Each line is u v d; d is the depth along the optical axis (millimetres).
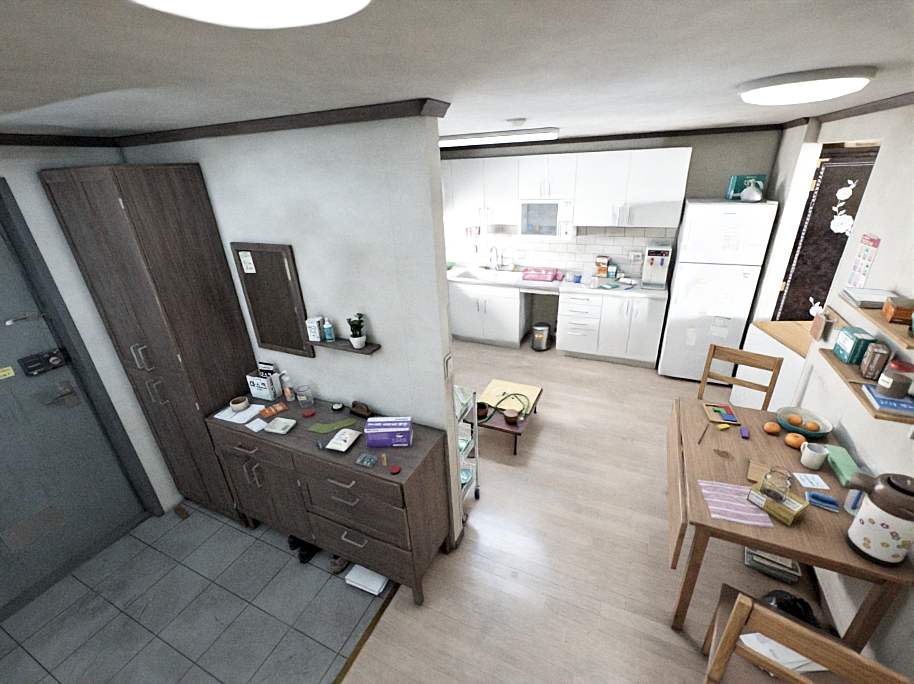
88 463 2373
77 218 1911
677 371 3927
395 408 2078
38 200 1921
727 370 3730
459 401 2368
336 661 1819
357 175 1629
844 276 2203
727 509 1624
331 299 1965
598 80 1195
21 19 569
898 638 1442
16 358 2035
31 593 2180
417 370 1909
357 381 2120
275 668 1804
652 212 3809
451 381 1949
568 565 2203
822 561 1426
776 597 1906
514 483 2785
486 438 3257
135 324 2065
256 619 2006
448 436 2006
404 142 1490
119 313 2103
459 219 4663
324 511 2002
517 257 4874
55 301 2021
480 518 2522
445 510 2156
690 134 3706
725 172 3716
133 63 806
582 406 3622
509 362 4485
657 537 2342
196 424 2231
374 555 1977
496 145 4457
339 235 1789
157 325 1988
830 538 1485
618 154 3740
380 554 1949
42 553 2233
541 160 4041
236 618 2015
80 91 1030
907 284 1673
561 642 1852
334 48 768
